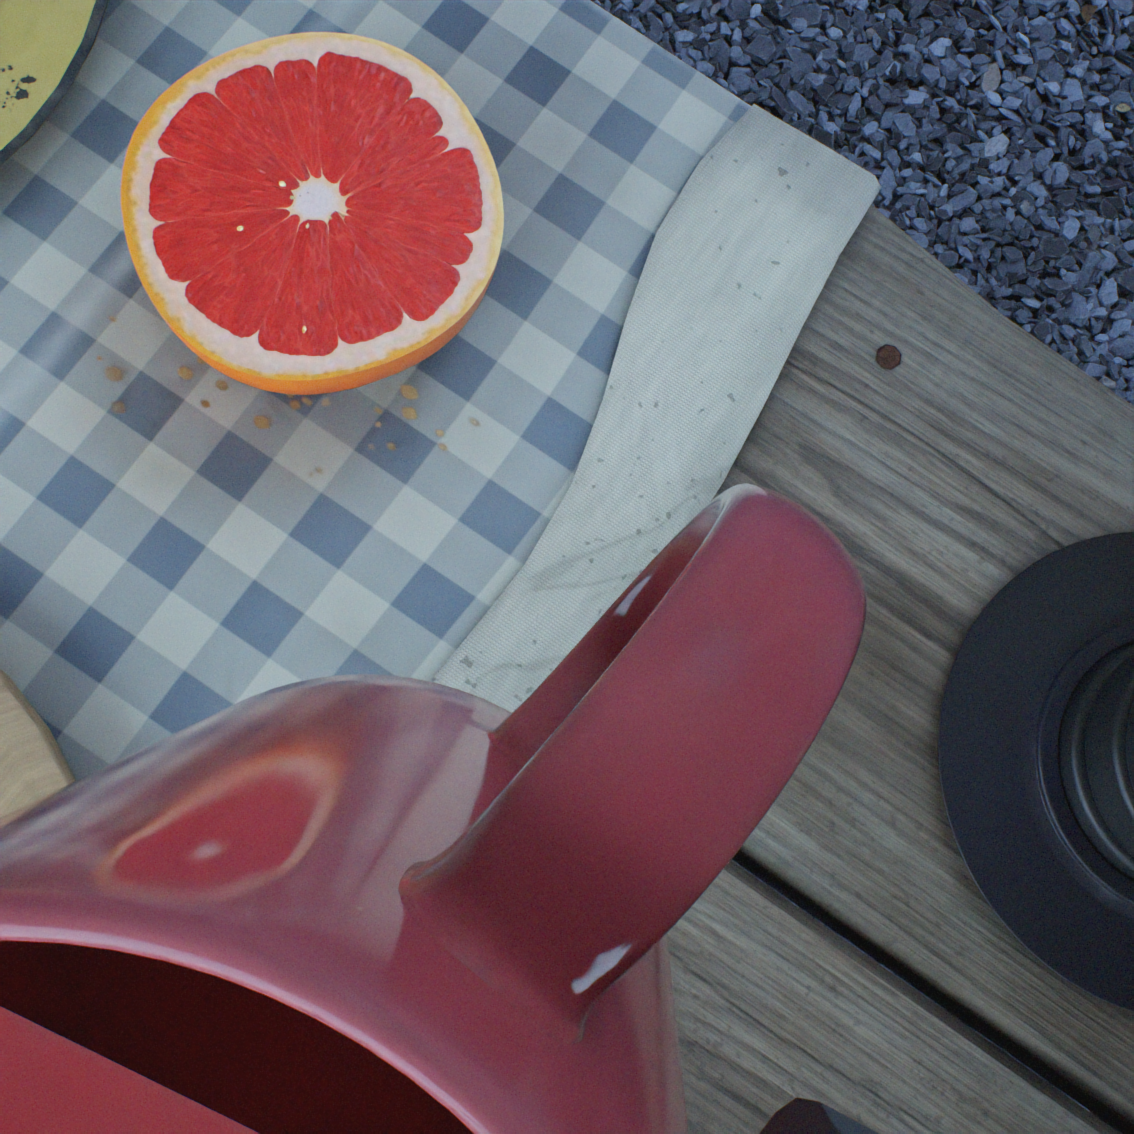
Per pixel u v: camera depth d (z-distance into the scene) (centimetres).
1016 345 41.4
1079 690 37.7
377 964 7.2
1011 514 40.1
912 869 37.3
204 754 10.9
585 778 7.9
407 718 13.5
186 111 35.9
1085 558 39.4
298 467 38.4
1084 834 37.1
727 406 39.3
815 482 39.8
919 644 38.9
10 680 35.7
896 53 131.6
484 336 39.9
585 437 39.4
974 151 128.4
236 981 6.7
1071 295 126.2
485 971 7.9
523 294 40.3
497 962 7.9
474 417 39.3
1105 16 133.4
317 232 35.5
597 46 42.5
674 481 38.7
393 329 35.0
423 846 9.5
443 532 38.3
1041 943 36.6
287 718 12.7
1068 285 125.9
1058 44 132.6
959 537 39.8
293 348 34.6
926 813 37.7
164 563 37.4
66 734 36.1
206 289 34.8
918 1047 36.2
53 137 40.2
